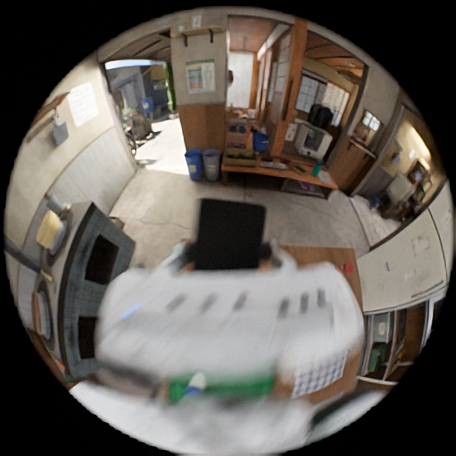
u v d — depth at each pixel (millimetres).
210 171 1452
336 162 1329
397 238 488
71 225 483
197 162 1365
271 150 1421
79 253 490
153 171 1736
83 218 521
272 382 206
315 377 193
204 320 67
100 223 684
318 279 84
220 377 220
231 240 122
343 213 1444
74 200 740
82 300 450
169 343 55
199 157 1333
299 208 1427
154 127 3102
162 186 1553
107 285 729
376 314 670
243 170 1323
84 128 546
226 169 1327
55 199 440
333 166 1397
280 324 65
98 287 629
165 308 71
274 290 81
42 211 337
